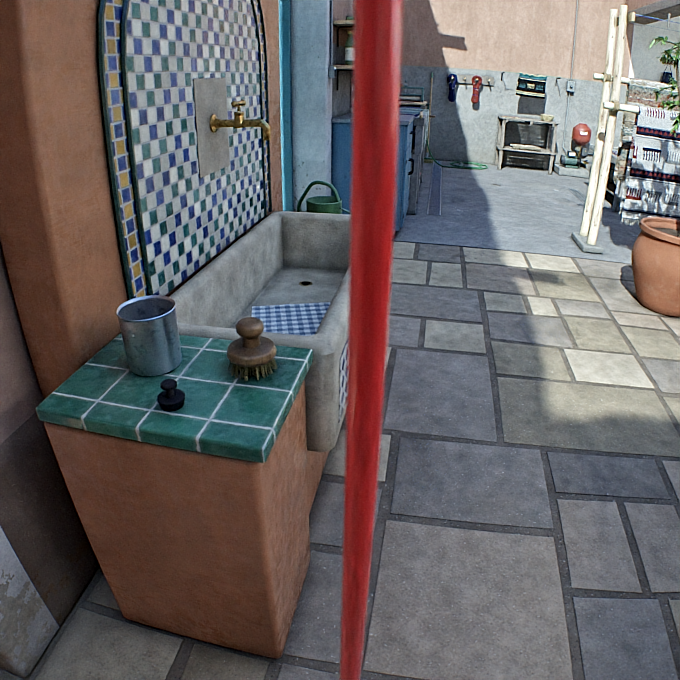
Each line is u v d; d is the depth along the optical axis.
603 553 1.217
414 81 6.815
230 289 1.427
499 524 1.335
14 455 0.881
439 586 1.160
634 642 0.973
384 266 0.247
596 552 1.222
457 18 6.291
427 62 6.656
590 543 1.251
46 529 0.977
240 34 1.367
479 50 6.436
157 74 0.986
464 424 1.740
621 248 3.647
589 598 1.098
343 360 1.067
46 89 0.693
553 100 6.533
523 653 0.985
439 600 1.124
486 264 3.220
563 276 3.052
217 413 0.761
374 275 0.248
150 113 0.988
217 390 0.816
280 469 0.846
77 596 1.081
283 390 0.819
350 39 3.159
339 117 3.422
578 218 4.425
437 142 7.154
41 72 0.673
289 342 0.970
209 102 1.241
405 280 2.932
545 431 1.697
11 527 0.870
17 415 0.886
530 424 1.734
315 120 3.240
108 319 0.956
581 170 6.544
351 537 0.337
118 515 0.845
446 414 1.792
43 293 0.821
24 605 0.895
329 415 1.026
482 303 2.667
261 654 0.985
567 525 1.315
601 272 3.146
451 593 1.140
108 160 0.881
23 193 0.737
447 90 6.782
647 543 1.232
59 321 0.841
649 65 5.985
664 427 1.691
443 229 3.910
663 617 1.024
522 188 5.575
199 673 0.947
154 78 0.978
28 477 0.922
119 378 0.842
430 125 7.060
